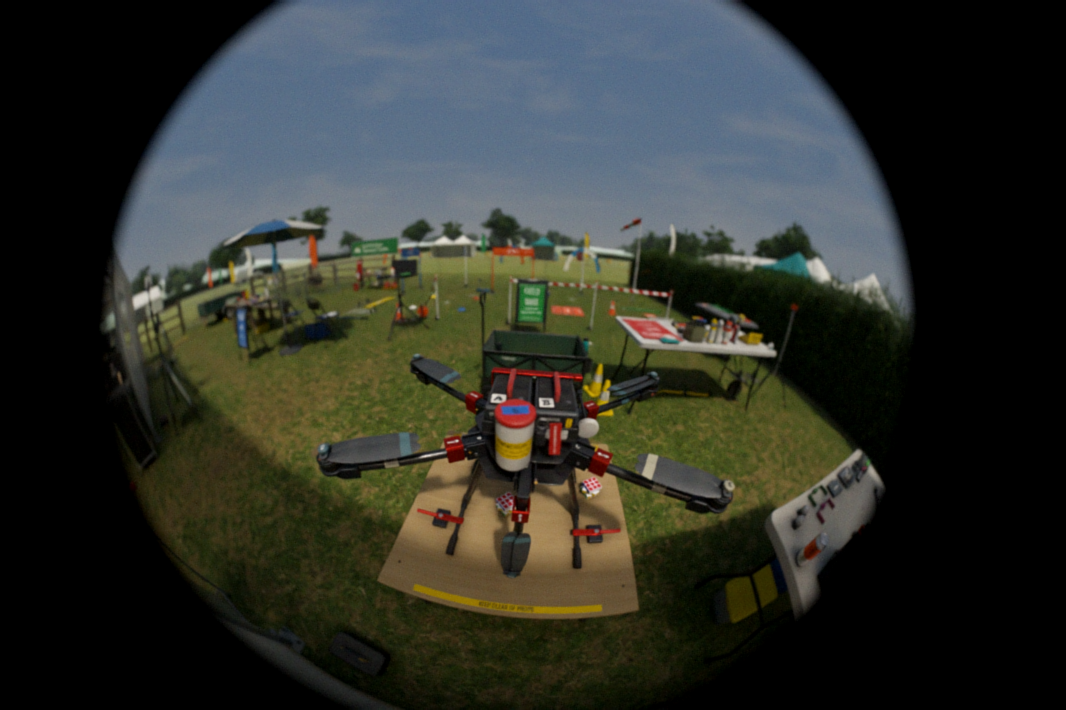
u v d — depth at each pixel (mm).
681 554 747
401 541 582
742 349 1617
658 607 498
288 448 1307
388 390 2289
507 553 445
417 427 1826
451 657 353
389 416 1914
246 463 998
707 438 1571
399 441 467
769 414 1662
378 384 2375
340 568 655
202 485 555
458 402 2194
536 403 504
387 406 2043
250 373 2164
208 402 1367
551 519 712
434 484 841
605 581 458
